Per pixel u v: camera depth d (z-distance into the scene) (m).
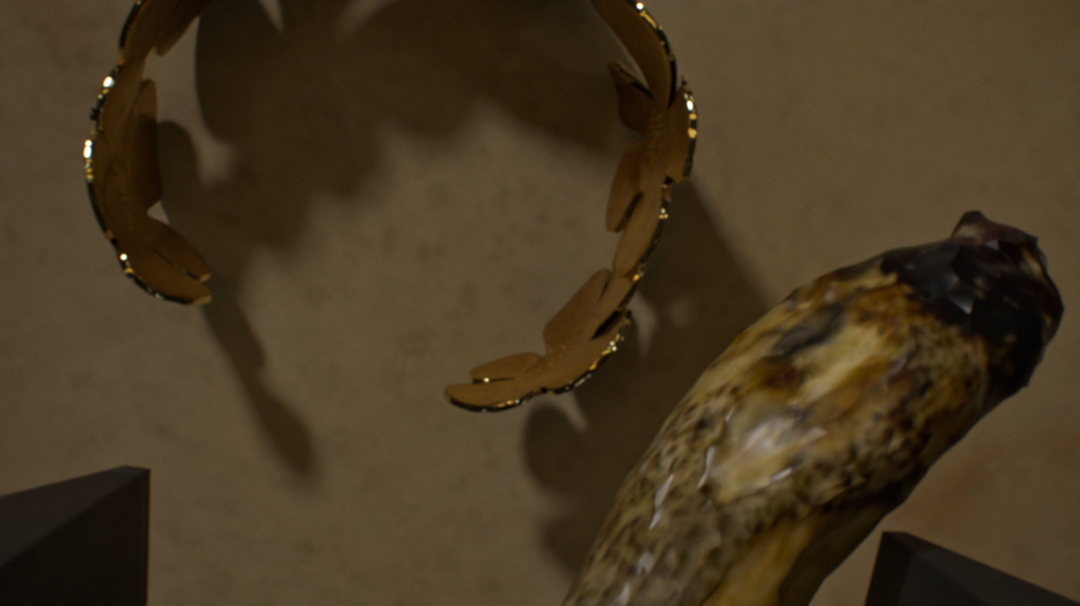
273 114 0.193
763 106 0.194
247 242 0.196
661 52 0.170
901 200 0.197
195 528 0.203
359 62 0.192
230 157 0.194
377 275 0.197
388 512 0.204
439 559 0.205
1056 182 0.197
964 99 0.194
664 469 0.089
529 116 0.194
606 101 0.194
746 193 0.196
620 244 0.185
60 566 0.080
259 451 0.202
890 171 0.196
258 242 0.196
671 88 0.174
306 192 0.195
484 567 0.205
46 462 0.201
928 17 0.192
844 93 0.194
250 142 0.194
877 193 0.196
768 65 0.193
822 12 0.192
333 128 0.194
